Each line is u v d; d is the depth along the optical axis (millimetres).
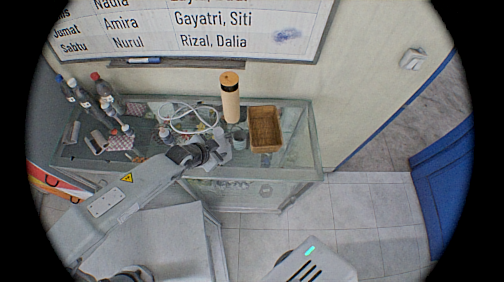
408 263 1430
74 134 786
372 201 1697
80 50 683
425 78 780
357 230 1575
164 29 630
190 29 632
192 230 777
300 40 660
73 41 643
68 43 647
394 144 1994
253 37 657
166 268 703
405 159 1911
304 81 847
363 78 814
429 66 720
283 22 605
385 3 531
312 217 1625
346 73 796
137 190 365
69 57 707
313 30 624
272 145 743
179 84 882
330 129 1183
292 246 1513
